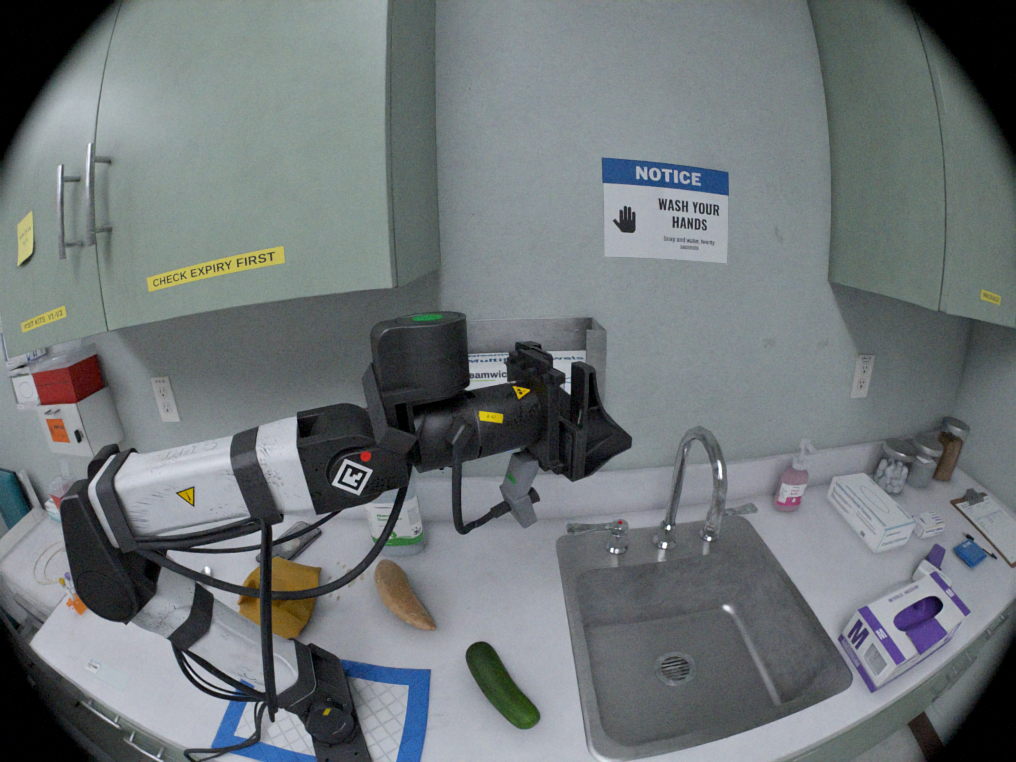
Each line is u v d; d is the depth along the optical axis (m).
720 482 0.531
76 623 0.412
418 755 0.375
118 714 0.310
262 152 0.326
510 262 0.694
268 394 0.771
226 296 0.379
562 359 0.683
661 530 0.735
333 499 0.276
